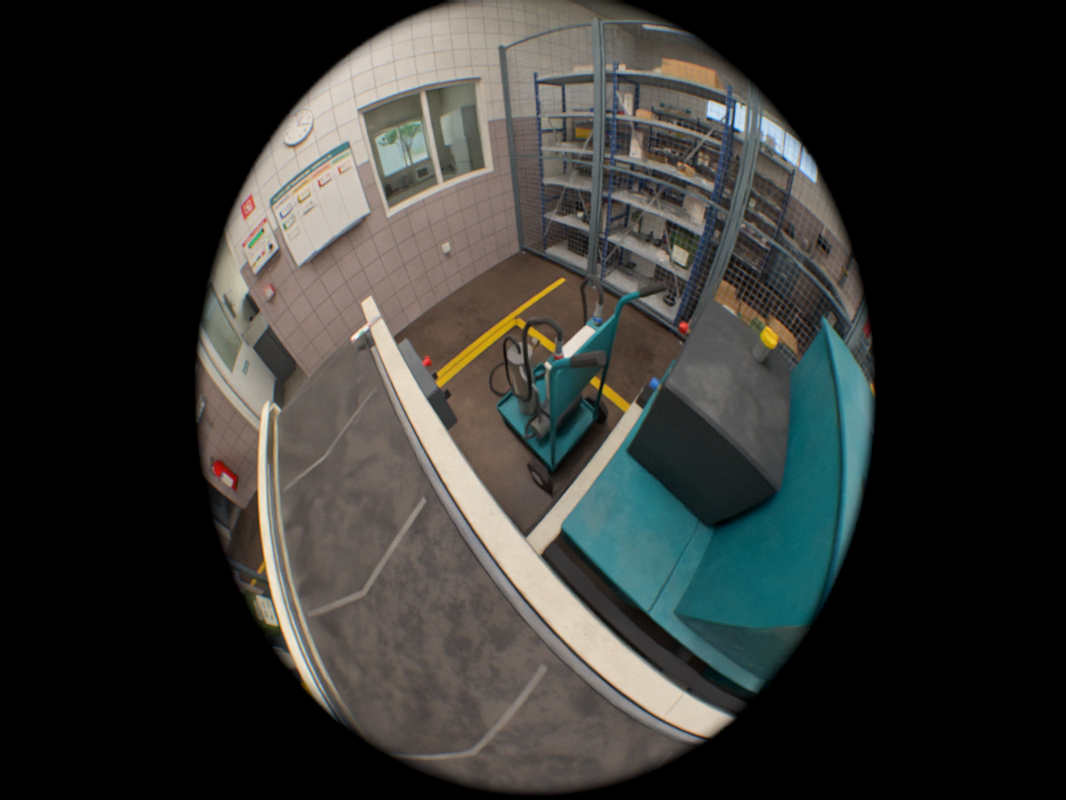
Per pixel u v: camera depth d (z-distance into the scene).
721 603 0.319
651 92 2.307
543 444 1.400
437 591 0.378
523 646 0.321
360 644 0.287
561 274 2.633
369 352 0.770
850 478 0.115
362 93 0.735
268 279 0.969
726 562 0.407
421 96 1.134
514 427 1.442
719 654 0.353
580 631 0.296
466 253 2.483
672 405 0.497
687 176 1.120
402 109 2.628
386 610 0.345
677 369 0.498
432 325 2.329
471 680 0.280
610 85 2.112
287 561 0.389
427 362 0.841
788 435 0.401
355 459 0.540
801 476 0.277
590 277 0.819
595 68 0.917
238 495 1.064
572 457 1.498
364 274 1.733
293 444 0.572
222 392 0.779
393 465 0.529
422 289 2.312
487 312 2.345
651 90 2.274
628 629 0.631
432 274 2.309
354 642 0.285
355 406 0.639
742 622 0.218
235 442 1.007
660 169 1.237
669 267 1.681
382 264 1.827
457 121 2.852
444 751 0.162
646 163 1.261
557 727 0.218
